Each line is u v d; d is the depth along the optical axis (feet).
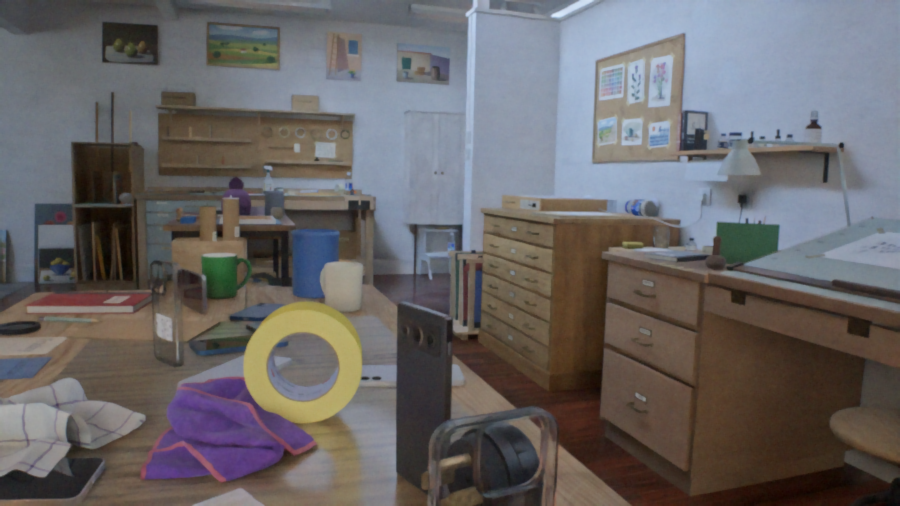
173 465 1.885
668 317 7.226
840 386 7.383
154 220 17.828
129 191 19.325
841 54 7.845
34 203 19.055
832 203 8.047
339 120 21.717
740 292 6.135
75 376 2.765
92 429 2.153
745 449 7.001
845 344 4.947
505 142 15.047
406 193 22.295
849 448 7.565
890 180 7.254
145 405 2.455
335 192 20.633
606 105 13.188
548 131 15.366
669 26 11.190
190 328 3.683
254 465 1.901
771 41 8.955
